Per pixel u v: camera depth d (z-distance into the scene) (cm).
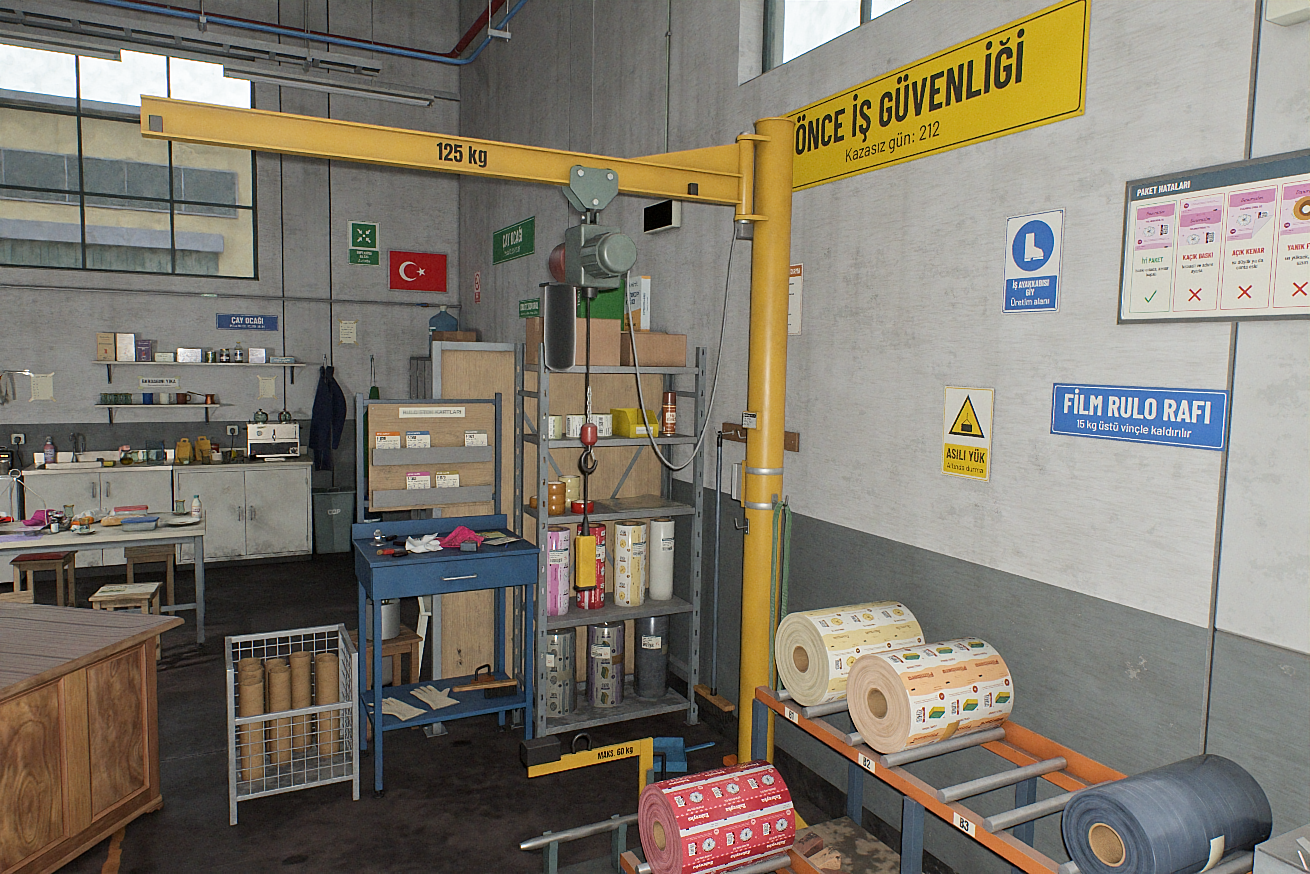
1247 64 206.7
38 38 594.9
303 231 792.6
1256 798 196.2
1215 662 216.2
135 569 712.4
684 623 461.2
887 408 319.3
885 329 319.4
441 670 423.8
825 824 322.4
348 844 327.4
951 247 290.2
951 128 288.8
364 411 830.2
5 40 587.4
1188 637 222.1
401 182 827.9
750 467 324.8
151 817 343.4
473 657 430.7
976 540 283.2
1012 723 263.0
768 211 314.4
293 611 617.3
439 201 845.5
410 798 362.1
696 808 260.5
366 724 398.0
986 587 280.0
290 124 245.2
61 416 720.9
